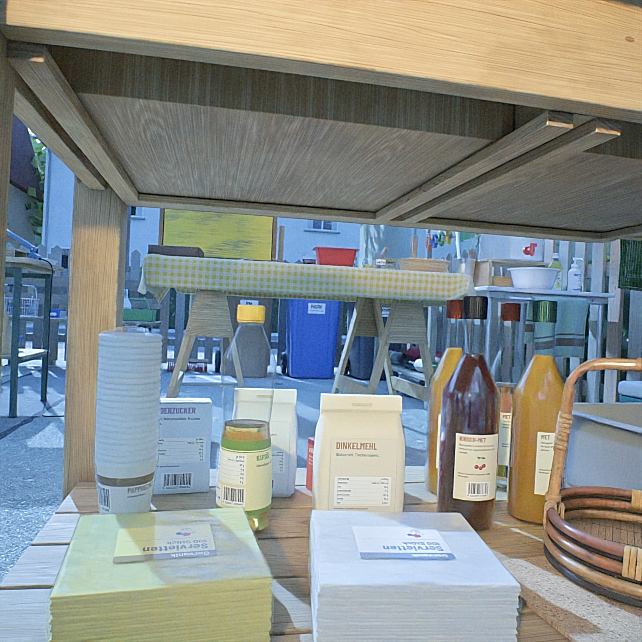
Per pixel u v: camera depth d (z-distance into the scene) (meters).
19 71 0.371
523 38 0.401
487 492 0.680
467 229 0.952
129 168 0.684
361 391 2.371
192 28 0.353
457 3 0.390
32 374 4.218
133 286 4.883
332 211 0.886
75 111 0.447
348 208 0.885
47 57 0.363
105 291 0.812
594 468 0.832
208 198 0.852
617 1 0.418
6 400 3.055
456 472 0.683
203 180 0.734
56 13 0.336
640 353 2.364
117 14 0.343
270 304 4.656
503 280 2.844
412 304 2.275
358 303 2.818
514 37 0.400
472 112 0.514
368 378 4.856
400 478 0.652
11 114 0.368
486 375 0.693
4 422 2.497
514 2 0.400
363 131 0.512
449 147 0.548
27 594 0.485
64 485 0.804
